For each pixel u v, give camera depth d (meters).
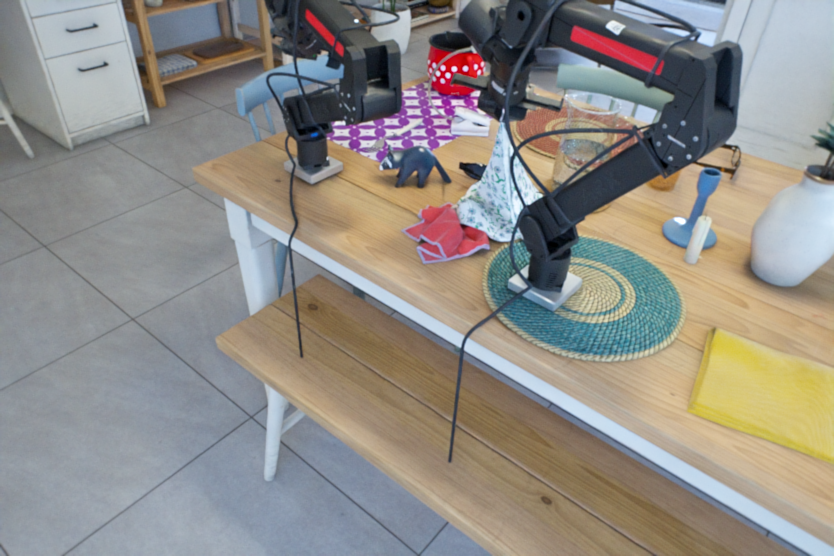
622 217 1.177
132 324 1.979
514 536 0.980
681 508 1.031
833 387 0.831
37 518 1.450
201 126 3.138
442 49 1.533
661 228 1.152
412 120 1.486
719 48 0.657
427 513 1.499
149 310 2.036
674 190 1.268
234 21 3.884
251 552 1.406
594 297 0.974
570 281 0.976
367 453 1.101
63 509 1.470
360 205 1.174
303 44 1.151
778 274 1.005
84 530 1.431
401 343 1.314
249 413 1.716
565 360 0.870
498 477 1.064
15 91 2.989
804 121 2.819
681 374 0.858
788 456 0.756
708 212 1.204
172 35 3.655
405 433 1.130
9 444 1.607
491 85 0.902
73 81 2.760
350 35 0.942
